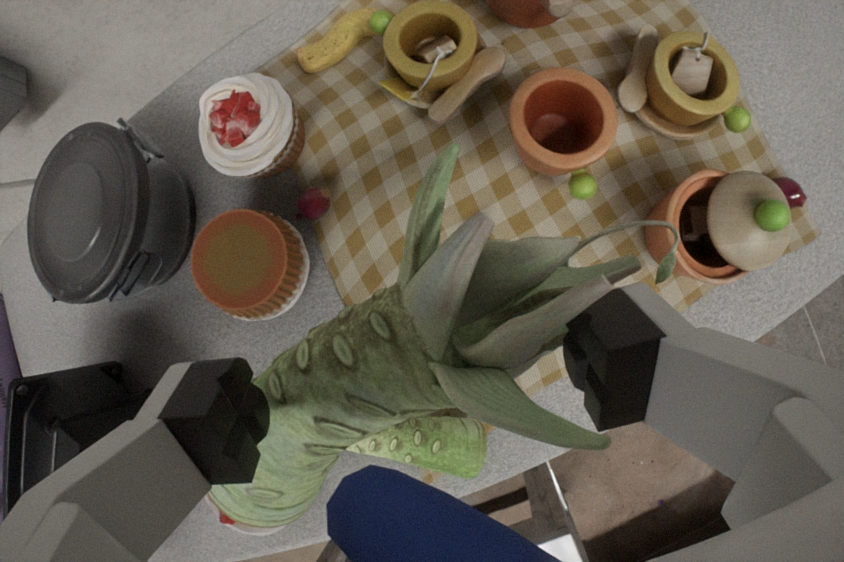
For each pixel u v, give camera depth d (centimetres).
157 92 41.9
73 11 26.8
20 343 30.4
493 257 6.3
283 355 8.3
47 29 26.7
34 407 19.3
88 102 36.9
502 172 22.9
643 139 21.5
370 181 24.5
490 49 21.9
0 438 27.1
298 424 7.3
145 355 26.9
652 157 21.3
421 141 24.1
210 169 27.1
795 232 19.0
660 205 18.5
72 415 18.4
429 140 24.0
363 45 25.6
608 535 93.8
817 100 19.2
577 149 20.0
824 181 18.8
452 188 23.4
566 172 20.0
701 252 19.0
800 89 19.5
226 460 5.7
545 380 21.5
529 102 19.6
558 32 23.0
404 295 6.7
